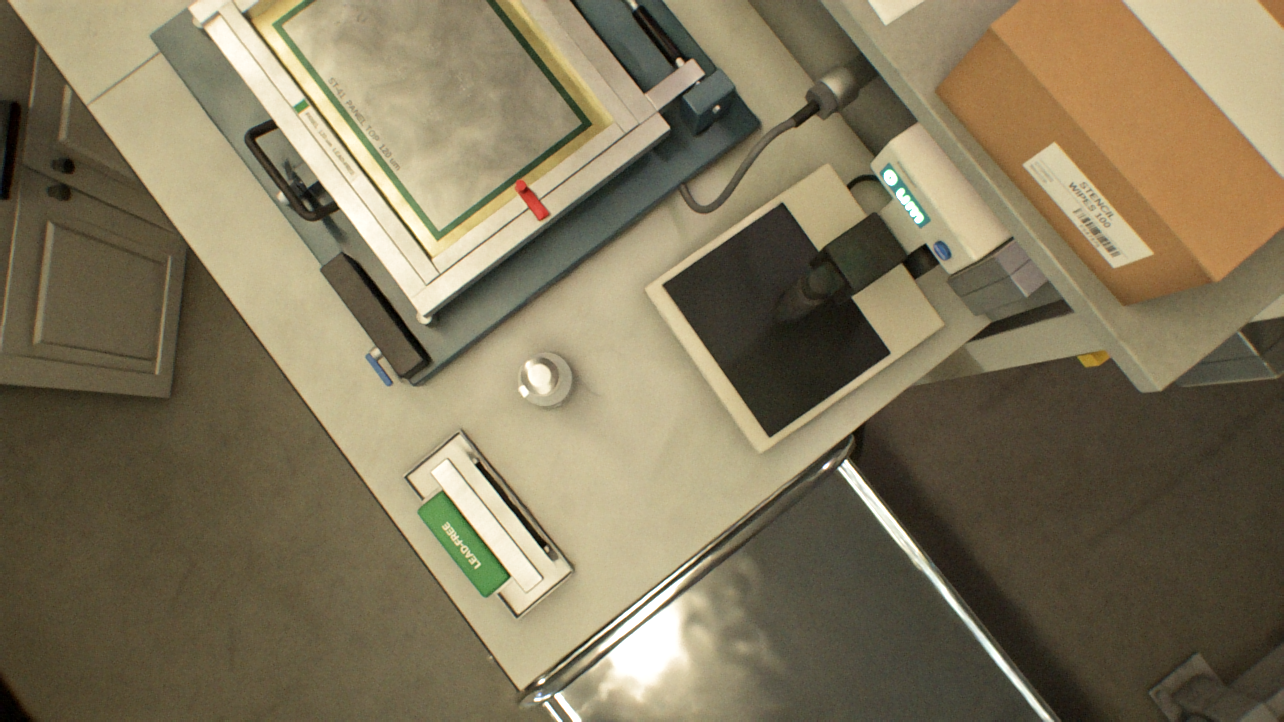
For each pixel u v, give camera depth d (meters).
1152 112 0.363
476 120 0.898
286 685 1.809
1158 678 1.797
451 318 0.919
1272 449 1.829
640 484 0.939
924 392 1.843
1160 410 1.837
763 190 0.961
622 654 1.075
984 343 1.098
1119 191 0.370
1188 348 0.425
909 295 0.922
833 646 1.073
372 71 0.903
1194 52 0.364
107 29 0.981
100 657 1.816
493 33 0.905
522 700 0.962
